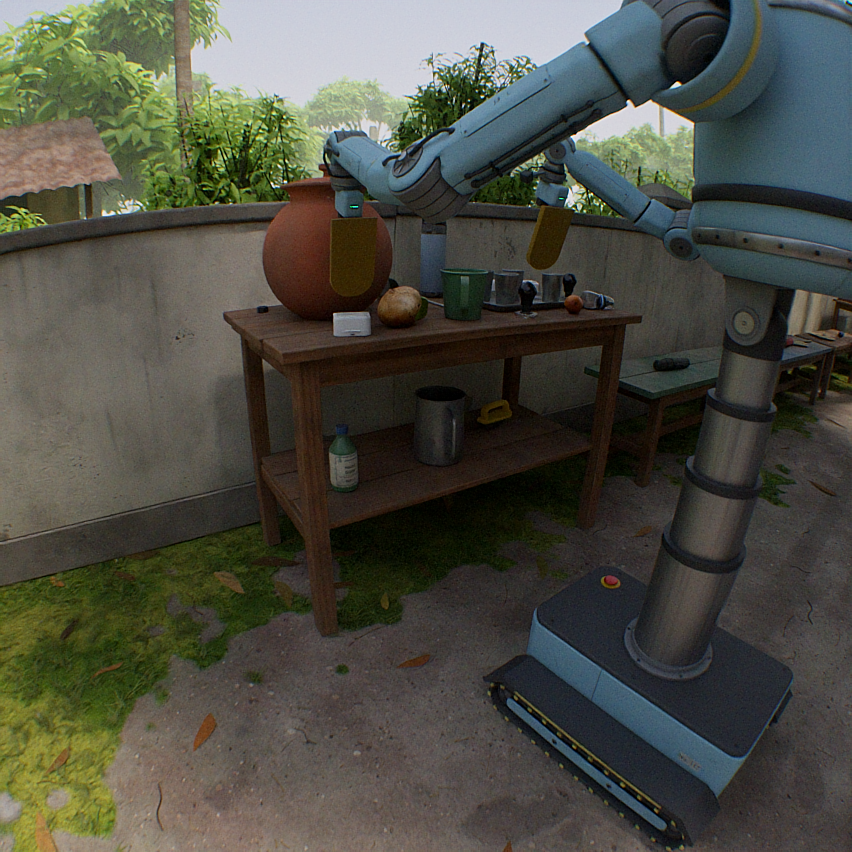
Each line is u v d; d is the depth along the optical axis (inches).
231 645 49.91
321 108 1082.18
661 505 77.49
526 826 33.00
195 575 59.90
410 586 60.16
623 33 17.37
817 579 58.19
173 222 51.30
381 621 54.58
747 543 67.12
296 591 58.53
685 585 32.66
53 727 36.57
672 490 81.94
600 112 20.45
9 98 284.39
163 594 56.15
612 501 78.73
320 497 45.85
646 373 83.02
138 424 57.80
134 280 51.89
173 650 48.34
